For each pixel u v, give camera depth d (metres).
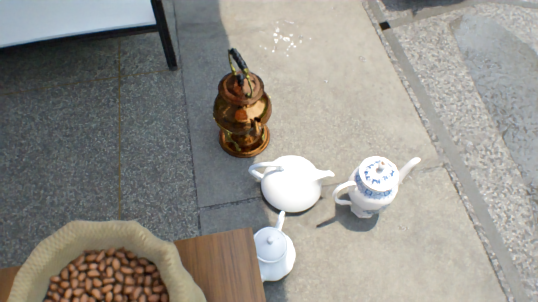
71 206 1.207
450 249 1.129
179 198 1.219
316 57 1.540
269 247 1.002
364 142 1.327
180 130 1.357
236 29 1.627
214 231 1.162
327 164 1.282
